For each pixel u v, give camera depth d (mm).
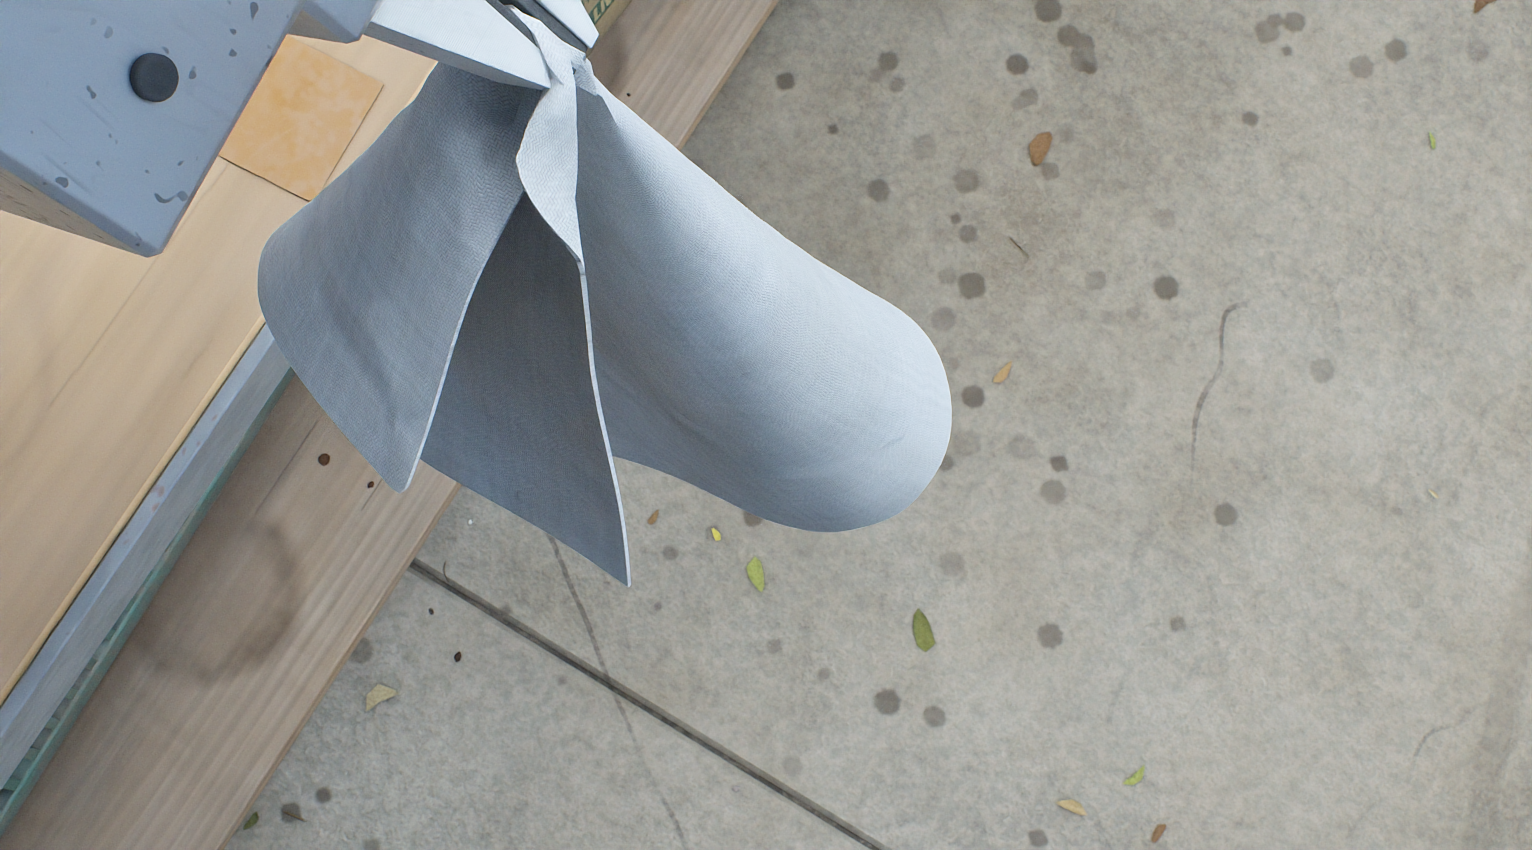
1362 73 1687
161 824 1300
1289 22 1695
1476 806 1558
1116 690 1572
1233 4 1699
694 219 385
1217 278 1646
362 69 711
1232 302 1642
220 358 688
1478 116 1681
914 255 1645
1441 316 1643
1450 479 1614
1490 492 1612
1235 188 1663
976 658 1575
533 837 1539
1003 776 1556
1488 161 1673
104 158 261
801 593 1583
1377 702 1574
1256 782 1559
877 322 492
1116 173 1664
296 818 1538
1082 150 1668
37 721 684
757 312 422
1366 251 1654
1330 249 1653
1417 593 1593
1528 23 1700
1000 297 1639
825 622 1579
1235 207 1660
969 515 1599
